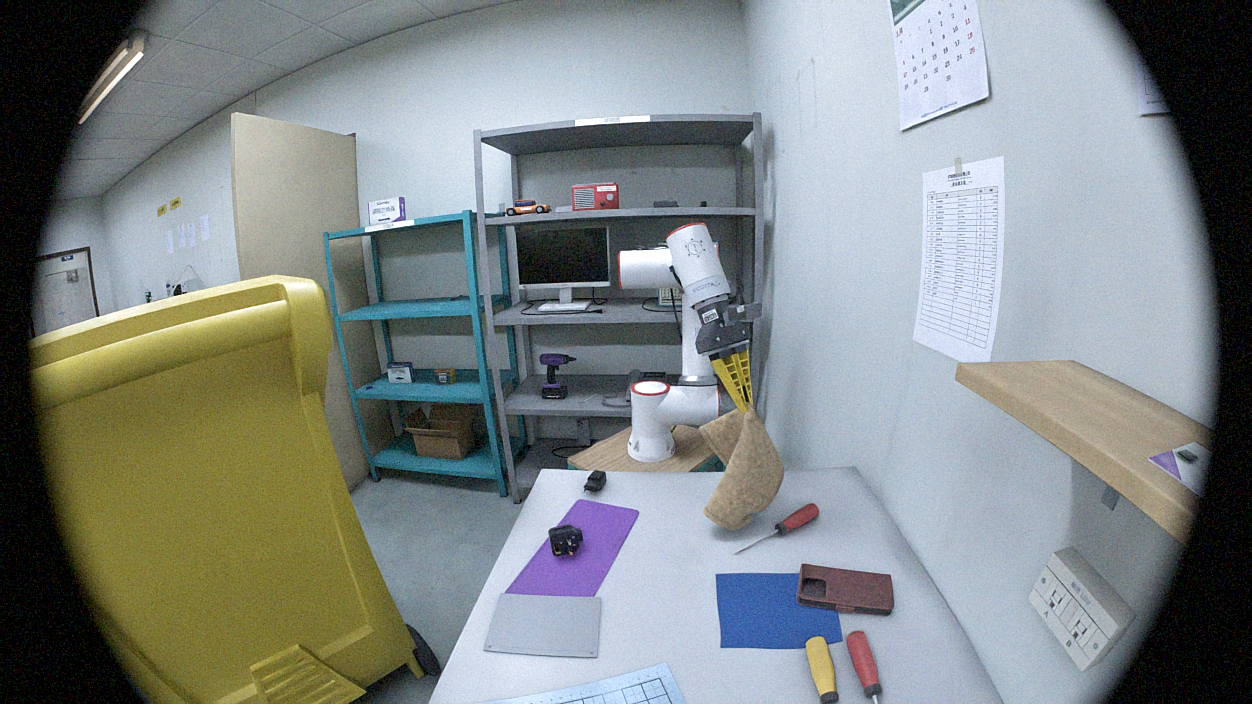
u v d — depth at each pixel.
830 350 1.078
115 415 0.407
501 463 2.096
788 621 0.511
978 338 0.474
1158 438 0.138
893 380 0.734
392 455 2.265
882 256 0.764
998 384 0.261
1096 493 0.248
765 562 0.637
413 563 1.605
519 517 0.783
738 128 1.595
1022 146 0.340
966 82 0.409
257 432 0.658
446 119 2.021
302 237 1.741
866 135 0.764
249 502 0.645
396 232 2.231
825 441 1.100
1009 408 0.245
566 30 1.836
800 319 1.342
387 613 0.916
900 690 0.361
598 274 1.908
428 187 2.141
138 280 2.579
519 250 1.908
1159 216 0.167
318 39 1.671
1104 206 0.235
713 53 1.815
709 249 0.717
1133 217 0.199
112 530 0.382
